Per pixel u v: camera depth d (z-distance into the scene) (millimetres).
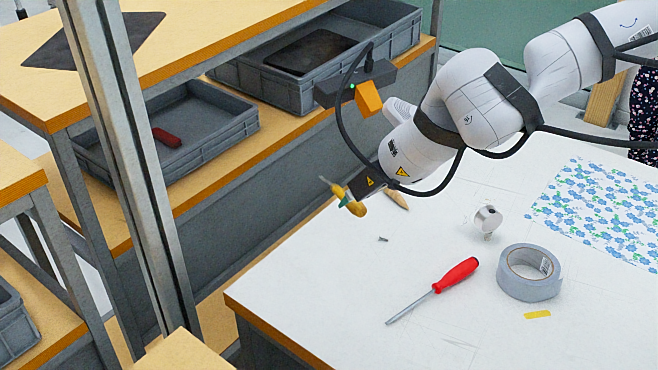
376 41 1713
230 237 1522
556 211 1265
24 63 1135
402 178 740
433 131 653
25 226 1484
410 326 1035
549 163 1401
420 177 733
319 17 2081
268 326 1053
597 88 2799
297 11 1359
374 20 1997
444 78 610
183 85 1647
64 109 1000
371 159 1941
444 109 662
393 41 1805
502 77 585
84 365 1118
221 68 1707
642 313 1047
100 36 781
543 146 1457
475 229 1227
